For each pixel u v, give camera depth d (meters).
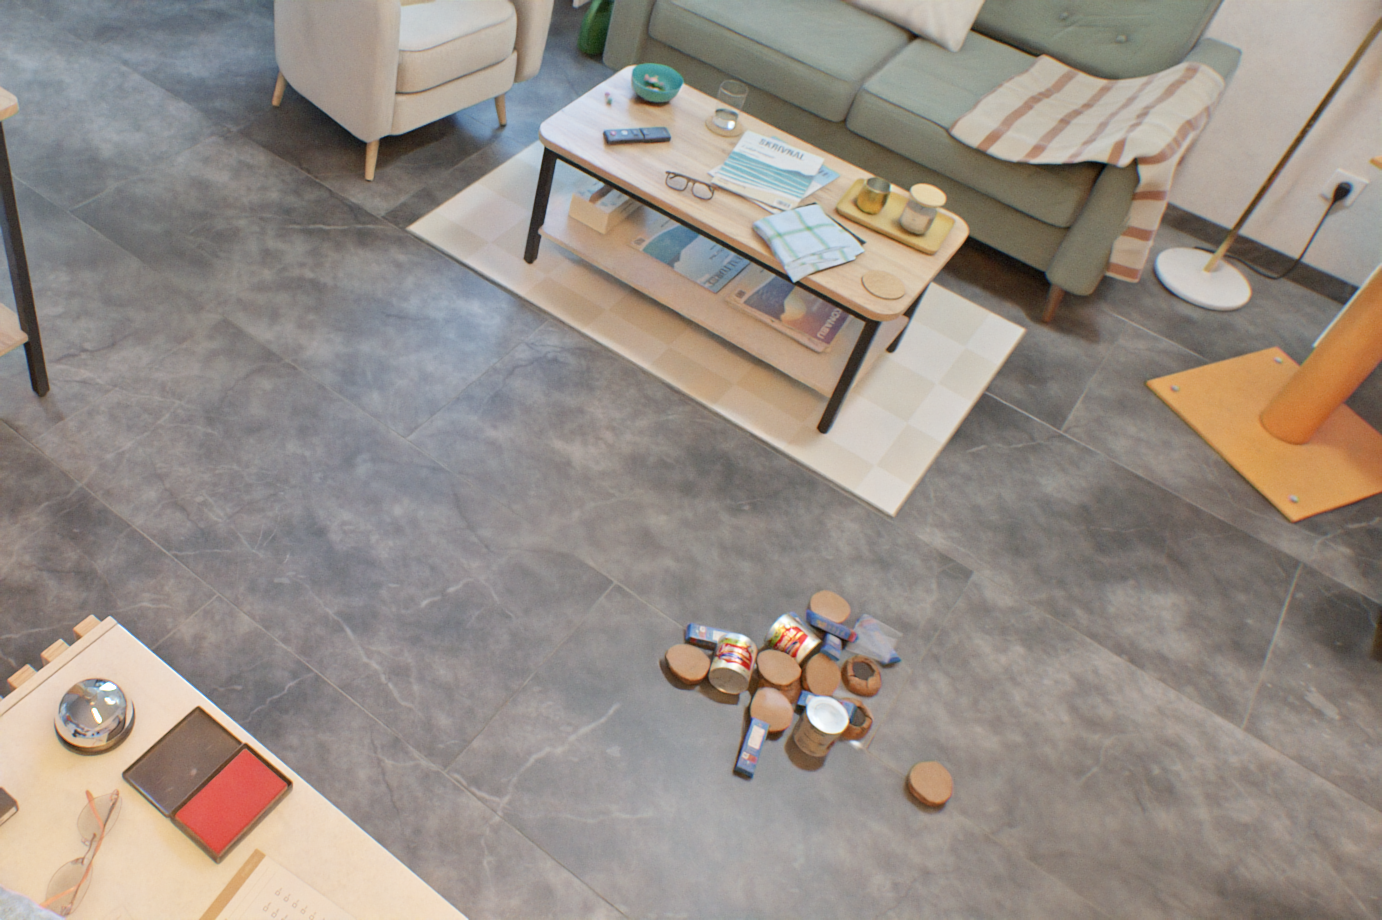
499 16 3.461
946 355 3.292
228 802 1.258
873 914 2.201
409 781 2.285
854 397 3.138
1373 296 2.894
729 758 2.388
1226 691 2.625
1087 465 3.064
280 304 3.162
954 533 2.858
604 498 2.820
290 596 2.543
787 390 3.130
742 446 2.983
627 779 2.335
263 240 3.334
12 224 2.498
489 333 3.170
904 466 2.985
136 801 1.263
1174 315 3.533
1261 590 2.836
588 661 2.509
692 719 2.440
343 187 3.538
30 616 2.445
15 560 2.533
